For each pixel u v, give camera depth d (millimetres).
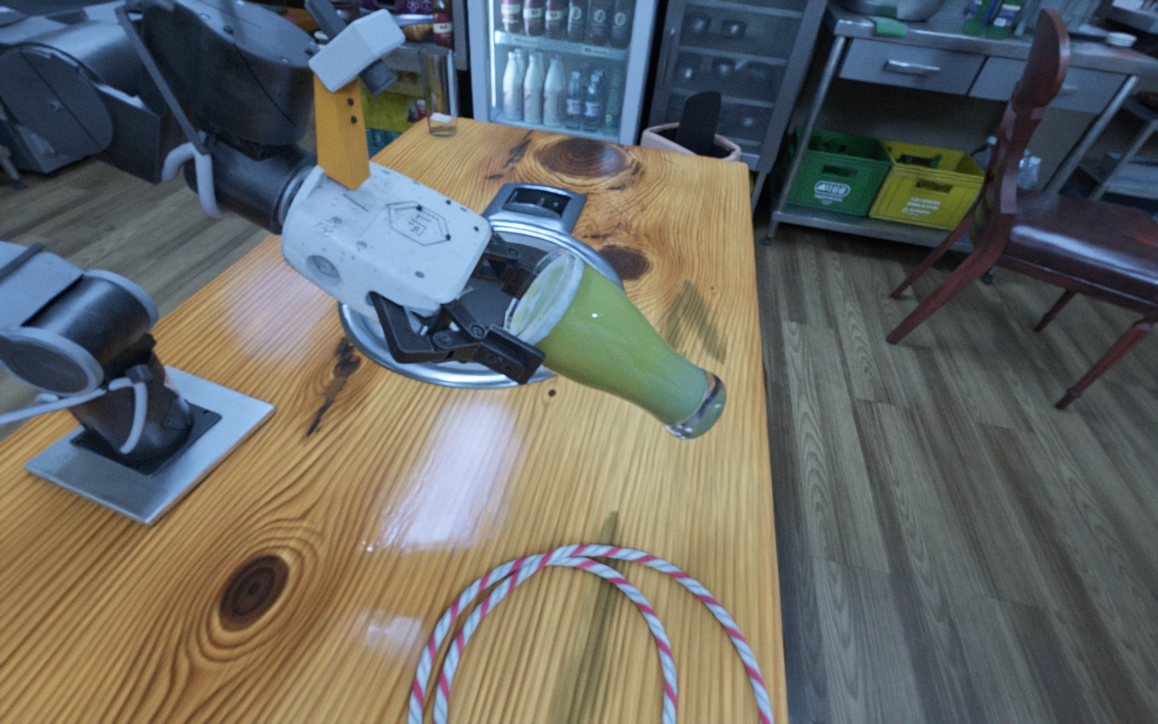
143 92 276
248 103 271
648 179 1021
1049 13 1322
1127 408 1734
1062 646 1147
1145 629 1190
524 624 406
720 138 1922
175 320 624
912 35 1732
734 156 1841
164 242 1984
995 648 1133
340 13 1973
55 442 490
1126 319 2128
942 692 1061
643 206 936
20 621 380
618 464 523
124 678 360
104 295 409
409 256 309
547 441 537
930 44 1738
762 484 519
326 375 579
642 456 533
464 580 427
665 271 787
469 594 412
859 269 2248
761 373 640
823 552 1266
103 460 469
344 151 292
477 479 498
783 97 1969
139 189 2255
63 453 471
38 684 354
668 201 958
